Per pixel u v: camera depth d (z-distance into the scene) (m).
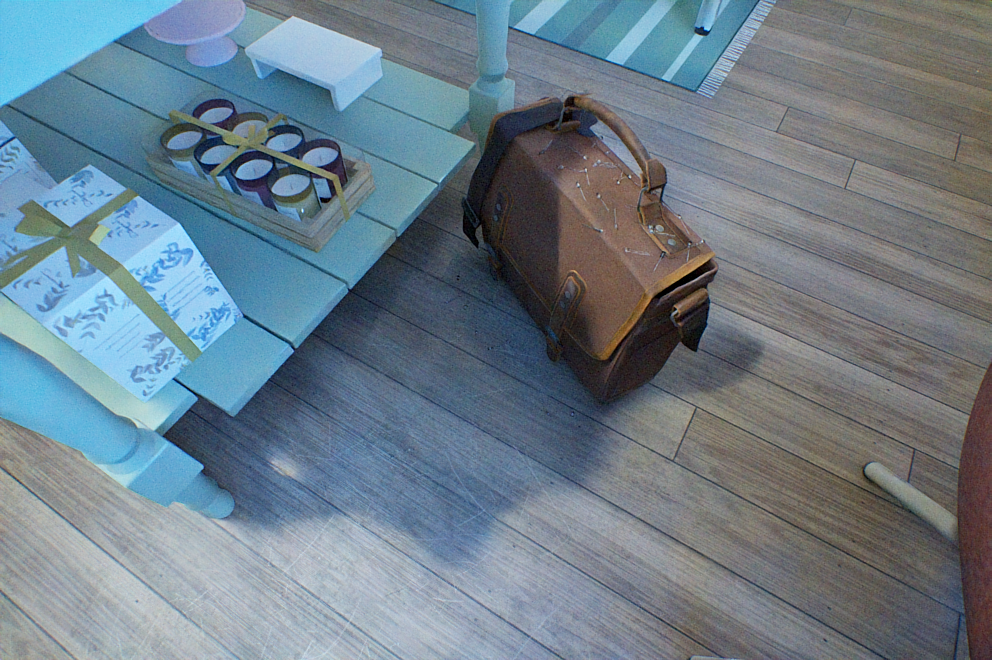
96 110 0.980
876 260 1.064
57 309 0.532
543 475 0.838
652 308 0.664
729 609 0.742
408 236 1.090
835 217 1.123
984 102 1.324
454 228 1.101
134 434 0.567
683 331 0.727
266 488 0.825
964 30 1.489
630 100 1.321
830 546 0.786
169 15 1.008
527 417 0.888
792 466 0.847
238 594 0.749
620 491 0.826
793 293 1.021
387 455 0.853
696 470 0.843
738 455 0.856
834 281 1.036
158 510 0.807
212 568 0.766
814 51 1.433
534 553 0.779
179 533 0.790
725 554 0.779
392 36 1.458
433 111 0.983
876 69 1.392
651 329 0.720
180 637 0.721
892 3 1.559
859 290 1.026
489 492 0.824
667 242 0.672
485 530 0.795
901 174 1.191
